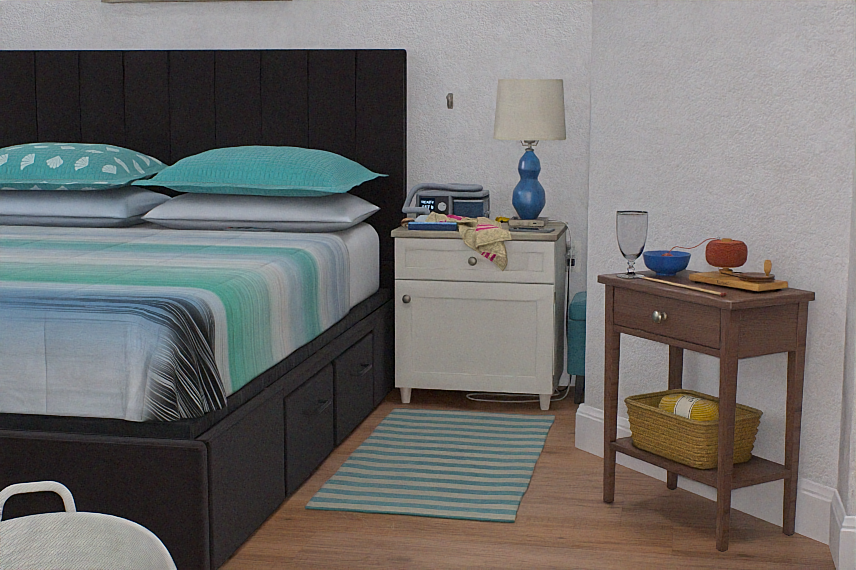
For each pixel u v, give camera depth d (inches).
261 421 128.00
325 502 137.26
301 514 134.26
